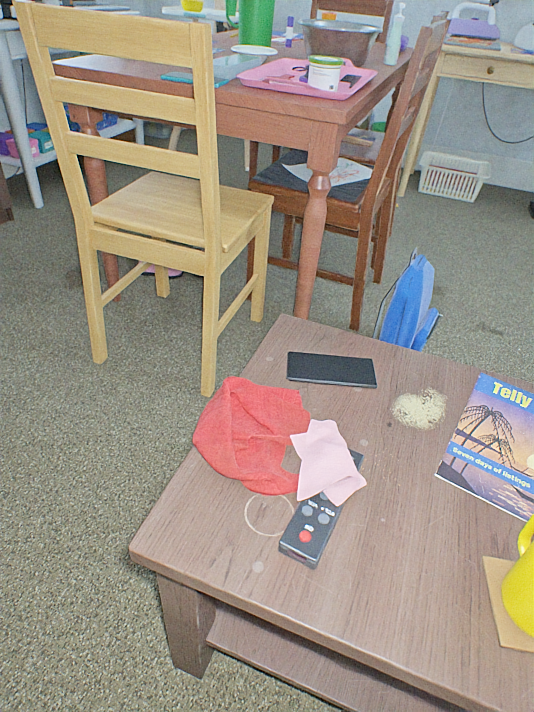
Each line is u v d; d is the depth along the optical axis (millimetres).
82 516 1058
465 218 2552
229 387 753
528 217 2629
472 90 2780
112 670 837
